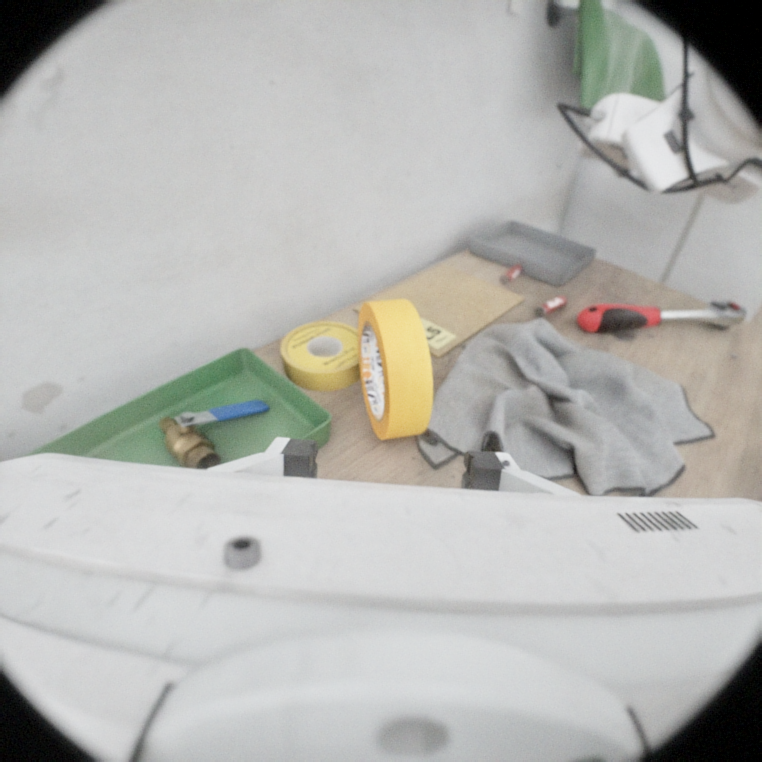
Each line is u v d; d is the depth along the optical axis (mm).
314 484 91
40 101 210
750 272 692
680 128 297
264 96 315
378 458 323
